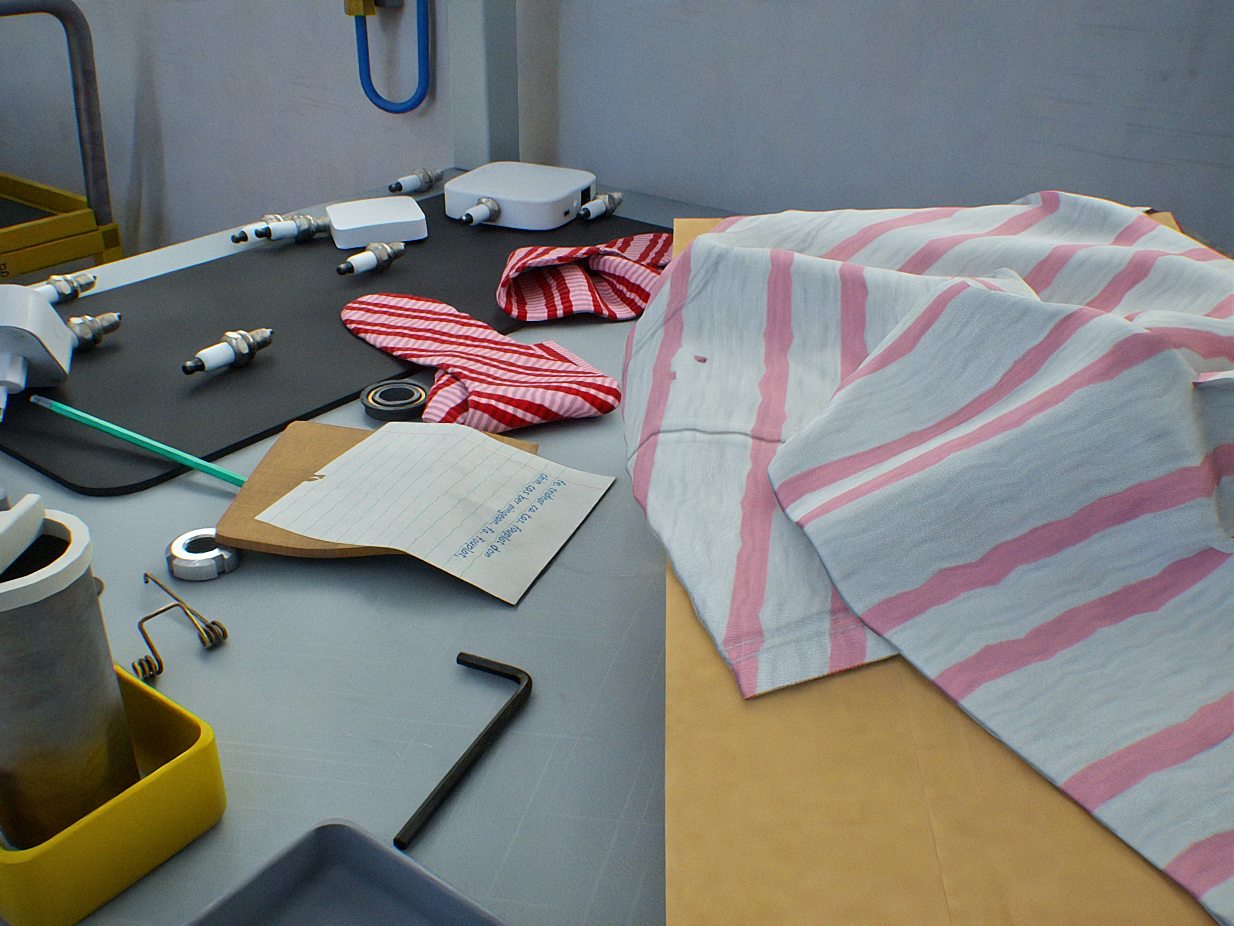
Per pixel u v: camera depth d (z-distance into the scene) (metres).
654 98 0.931
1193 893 0.231
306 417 0.546
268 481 0.470
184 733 0.323
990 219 0.467
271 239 0.782
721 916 0.239
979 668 0.280
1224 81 0.694
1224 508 0.317
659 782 0.342
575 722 0.365
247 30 1.183
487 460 0.496
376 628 0.406
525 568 0.435
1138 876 0.236
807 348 0.402
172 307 0.662
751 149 0.897
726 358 0.401
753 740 0.273
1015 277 0.394
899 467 0.312
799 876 0.244
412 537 0.433
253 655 0.392
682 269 0.428
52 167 1.499
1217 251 0.473
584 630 0.407
